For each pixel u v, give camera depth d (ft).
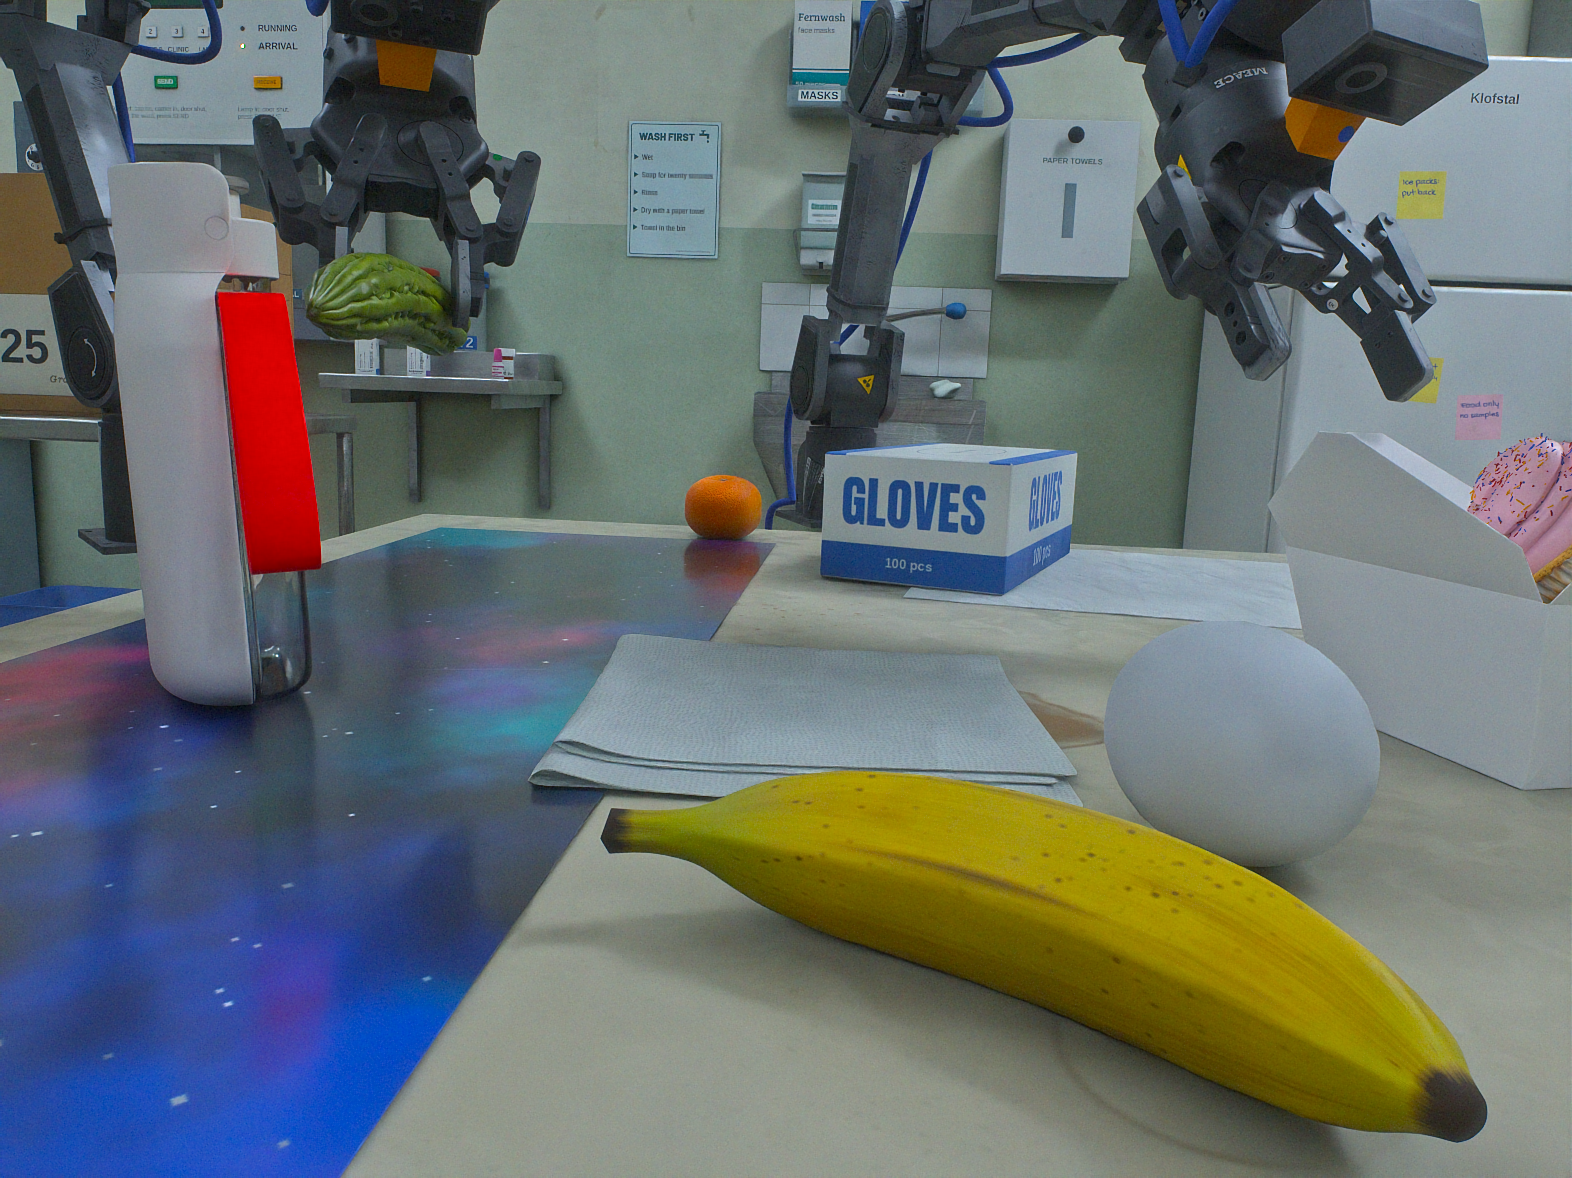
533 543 2.737
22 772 1.079
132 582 9.324
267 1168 0.554
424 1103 0.617
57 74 2.402
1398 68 1.520
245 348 1.159
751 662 1.568
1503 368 6.218
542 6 8.292
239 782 1.077
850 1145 0.596
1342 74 1.528
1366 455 1.233
